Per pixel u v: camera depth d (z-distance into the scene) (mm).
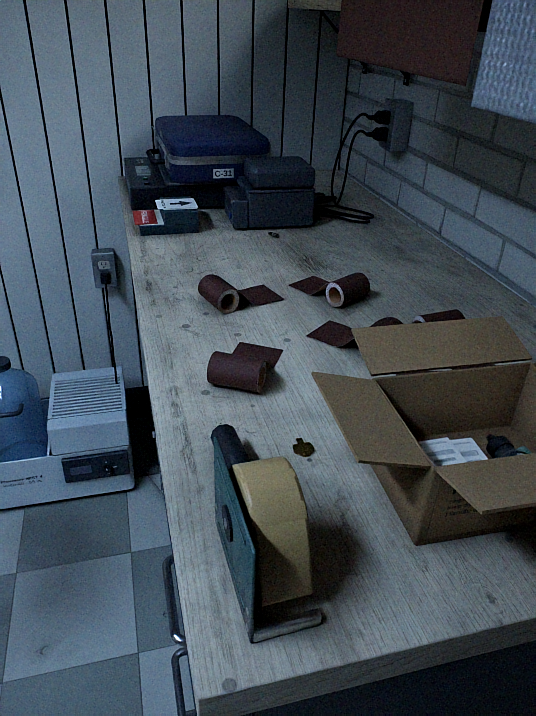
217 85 1641
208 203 1435
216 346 872
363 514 592
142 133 1657
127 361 2032
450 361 652
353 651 466
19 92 1528
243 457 598
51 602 1493
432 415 675
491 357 662
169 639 1420
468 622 491
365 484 629
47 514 1749
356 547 556
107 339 1968
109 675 1339
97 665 1358
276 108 1715
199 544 553
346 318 964
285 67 1663
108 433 1685
